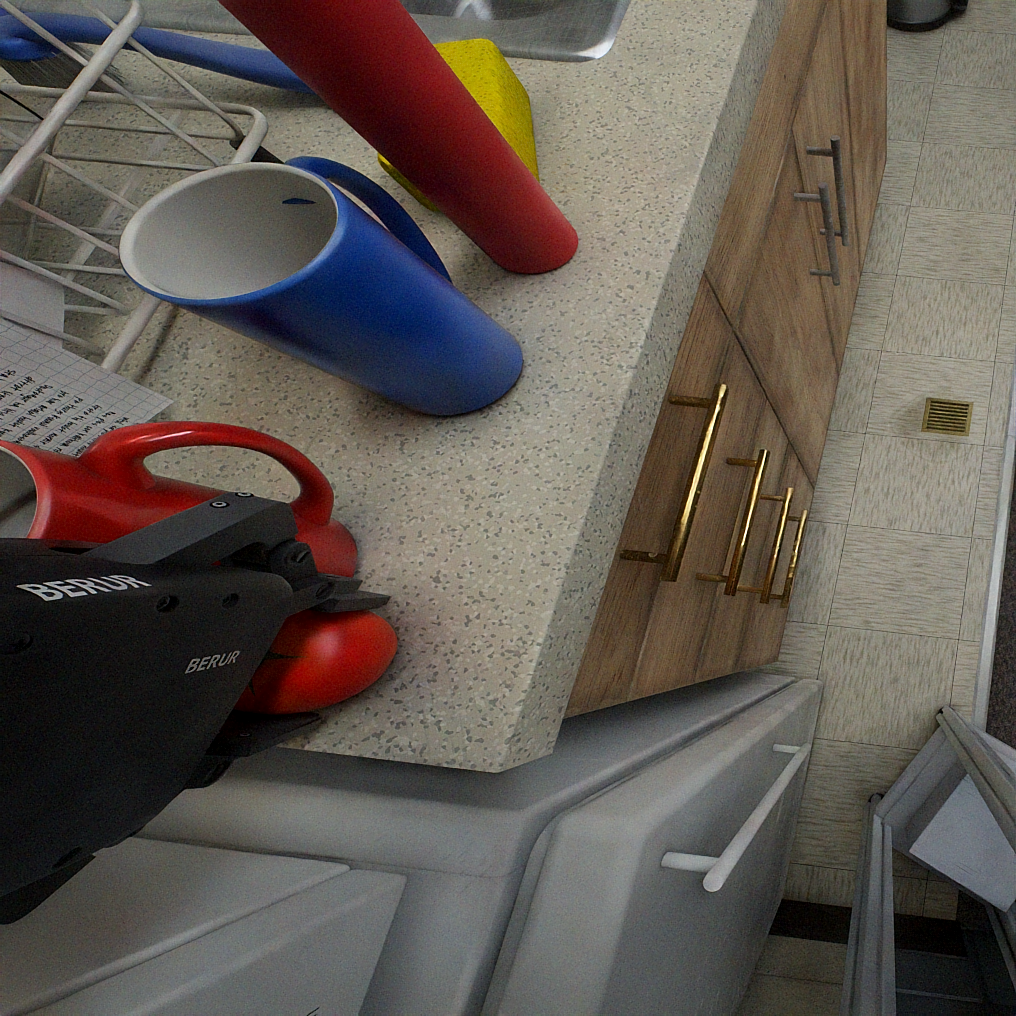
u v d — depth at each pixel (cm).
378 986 24.1
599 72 32.4
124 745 11.9
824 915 95.8
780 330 63.3
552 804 28.6
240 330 18.4
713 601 55.5
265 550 16.1
